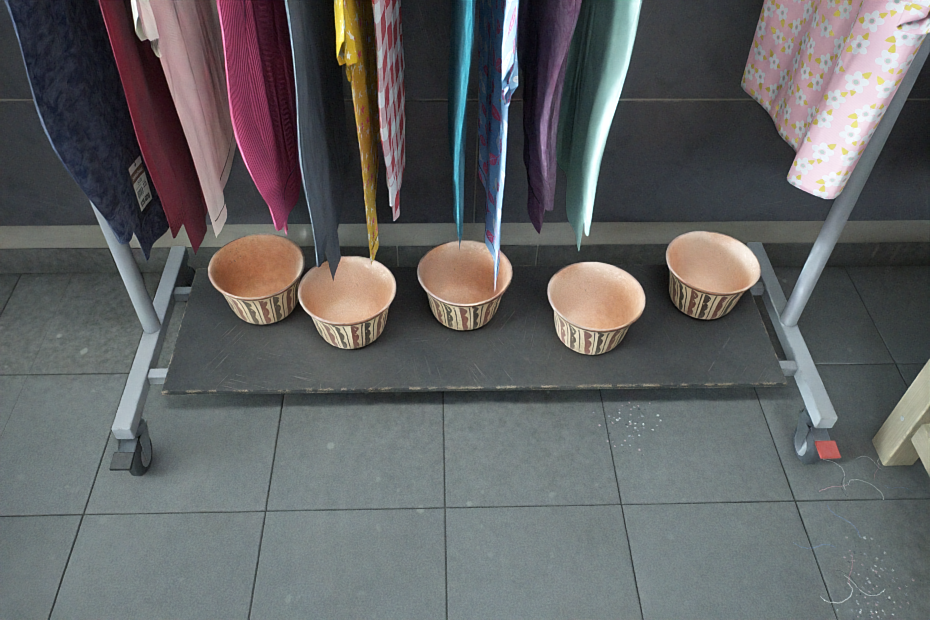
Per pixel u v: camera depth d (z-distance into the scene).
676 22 1.314
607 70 0.886
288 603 1.205
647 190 1.573
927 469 1.286
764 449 1.414
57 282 1.667
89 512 1.303
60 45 0.844
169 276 1.498
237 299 1.311
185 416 1.438
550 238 1.662
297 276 1.341
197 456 1.381
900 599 1.228
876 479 1.376
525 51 1.177
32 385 1.480
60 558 1.248
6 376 1.494
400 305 1.450
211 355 1.360
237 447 1.395
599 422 1.447
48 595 1.206
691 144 1.495
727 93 1.416
